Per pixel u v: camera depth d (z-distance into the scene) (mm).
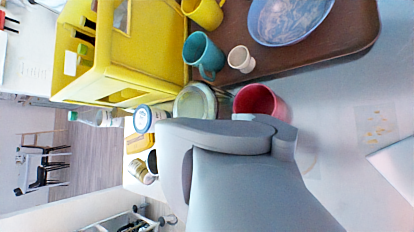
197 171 87
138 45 387
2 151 4415
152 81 404
